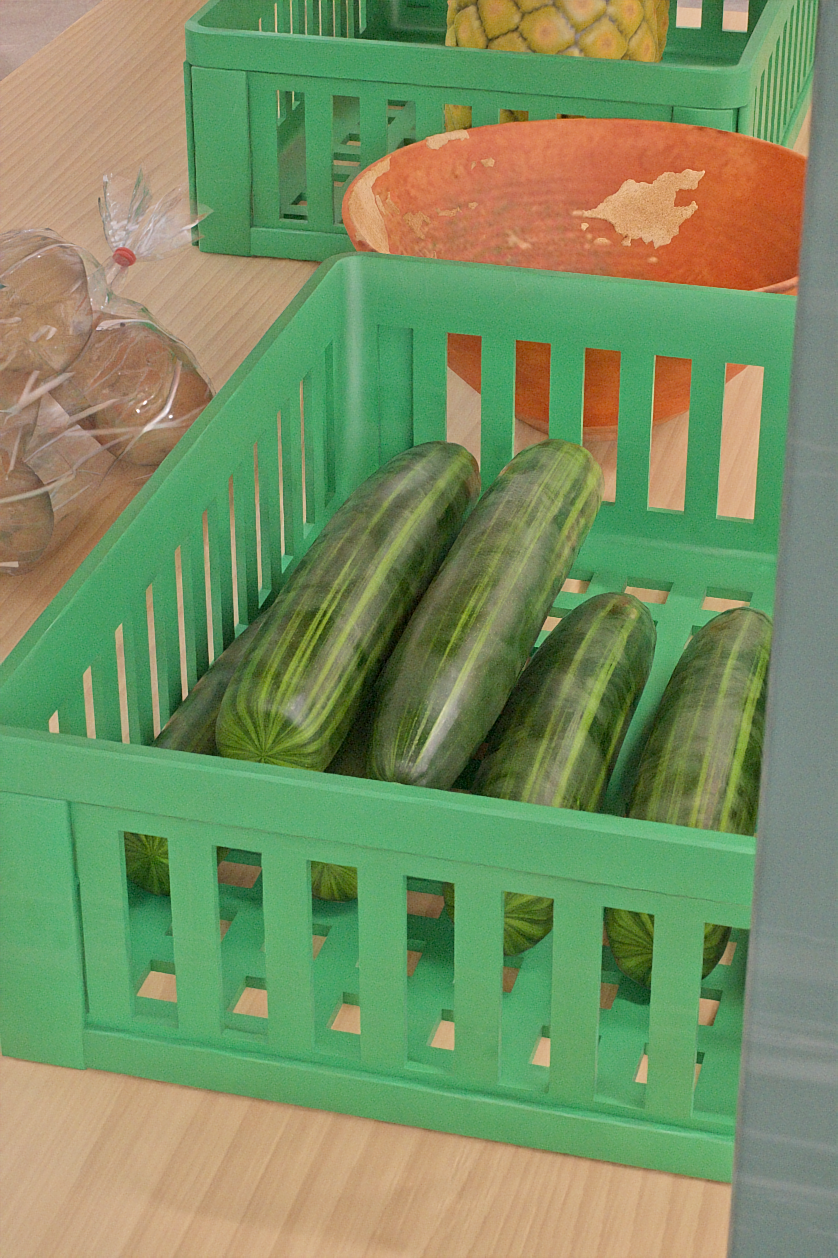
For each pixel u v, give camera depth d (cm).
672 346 112.3
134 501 94.7
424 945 92.5
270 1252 80.0
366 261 114.1
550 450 105.6
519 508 100.3
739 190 132.6
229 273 145.0
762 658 101.0
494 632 94.0
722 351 111.8
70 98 169.7
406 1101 84.1
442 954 91.8
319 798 79.2
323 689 91.1
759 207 131.6
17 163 159.6
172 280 144.2
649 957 88.1
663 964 79.3
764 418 112.8
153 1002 89.5
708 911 78.0
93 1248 80.1
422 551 99.9
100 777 81.0
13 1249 80.1
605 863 77.6
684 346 112.2
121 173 158.2
